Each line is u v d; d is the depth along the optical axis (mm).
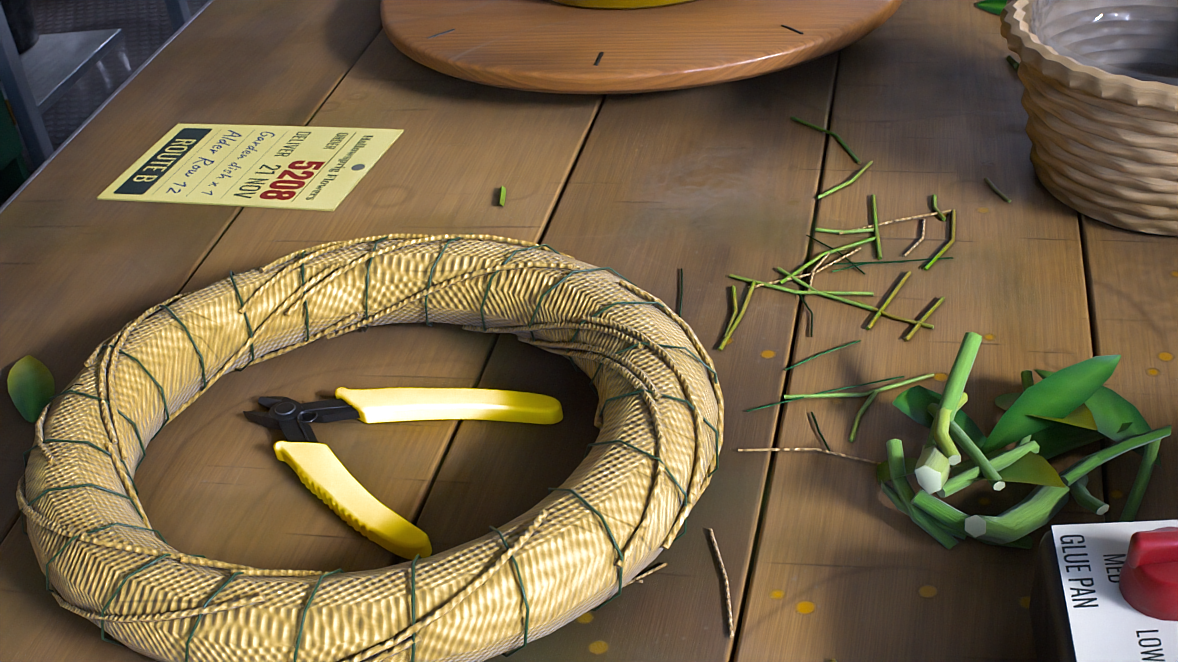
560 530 515
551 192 789
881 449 591
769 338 660
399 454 628
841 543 551
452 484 608
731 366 647
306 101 923
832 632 516
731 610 530
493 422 638
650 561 540
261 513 609
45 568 556
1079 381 566
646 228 748
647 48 842
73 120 3037
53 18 3582
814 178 768
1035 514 522
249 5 1078
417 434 638
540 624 509
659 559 558
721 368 647
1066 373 567
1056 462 569
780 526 563
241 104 934
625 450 545
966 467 562
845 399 619
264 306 669
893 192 747
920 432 595
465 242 676
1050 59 648
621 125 841
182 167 870
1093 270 670
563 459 612
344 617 497
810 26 842
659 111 850
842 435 601
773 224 736
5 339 745
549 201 782
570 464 609
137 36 3378
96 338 733
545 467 609
